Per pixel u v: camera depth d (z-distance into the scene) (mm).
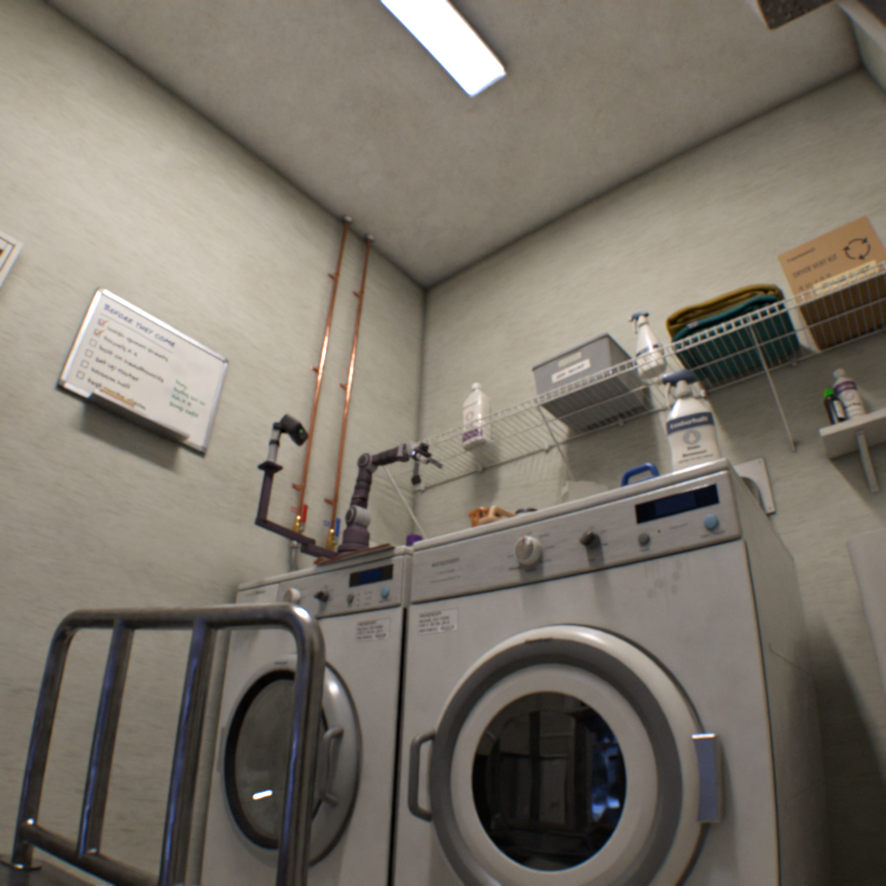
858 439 1323
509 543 1123
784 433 1568
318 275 2476
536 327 2439
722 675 768
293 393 2178
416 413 2724
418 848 975
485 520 1226
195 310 1934
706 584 839
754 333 1534
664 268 2093
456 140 2290
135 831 1283
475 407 2223
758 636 757
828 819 1103
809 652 1198
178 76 2033
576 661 891
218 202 2145
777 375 1643
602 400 1879
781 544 1178
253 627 666
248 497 1895
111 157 1808
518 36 1873
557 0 1739
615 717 814
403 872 971
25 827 689
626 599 921
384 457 1918
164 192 1953
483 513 1374
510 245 2771
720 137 2121
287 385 2167
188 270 1953
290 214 2448
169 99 2077
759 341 1561
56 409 1475
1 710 1150
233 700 1530
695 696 782
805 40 1704
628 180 2389
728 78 1903
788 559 1221
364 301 2669
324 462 2199
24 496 1348
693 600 843
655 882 663
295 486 2056
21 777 1130
